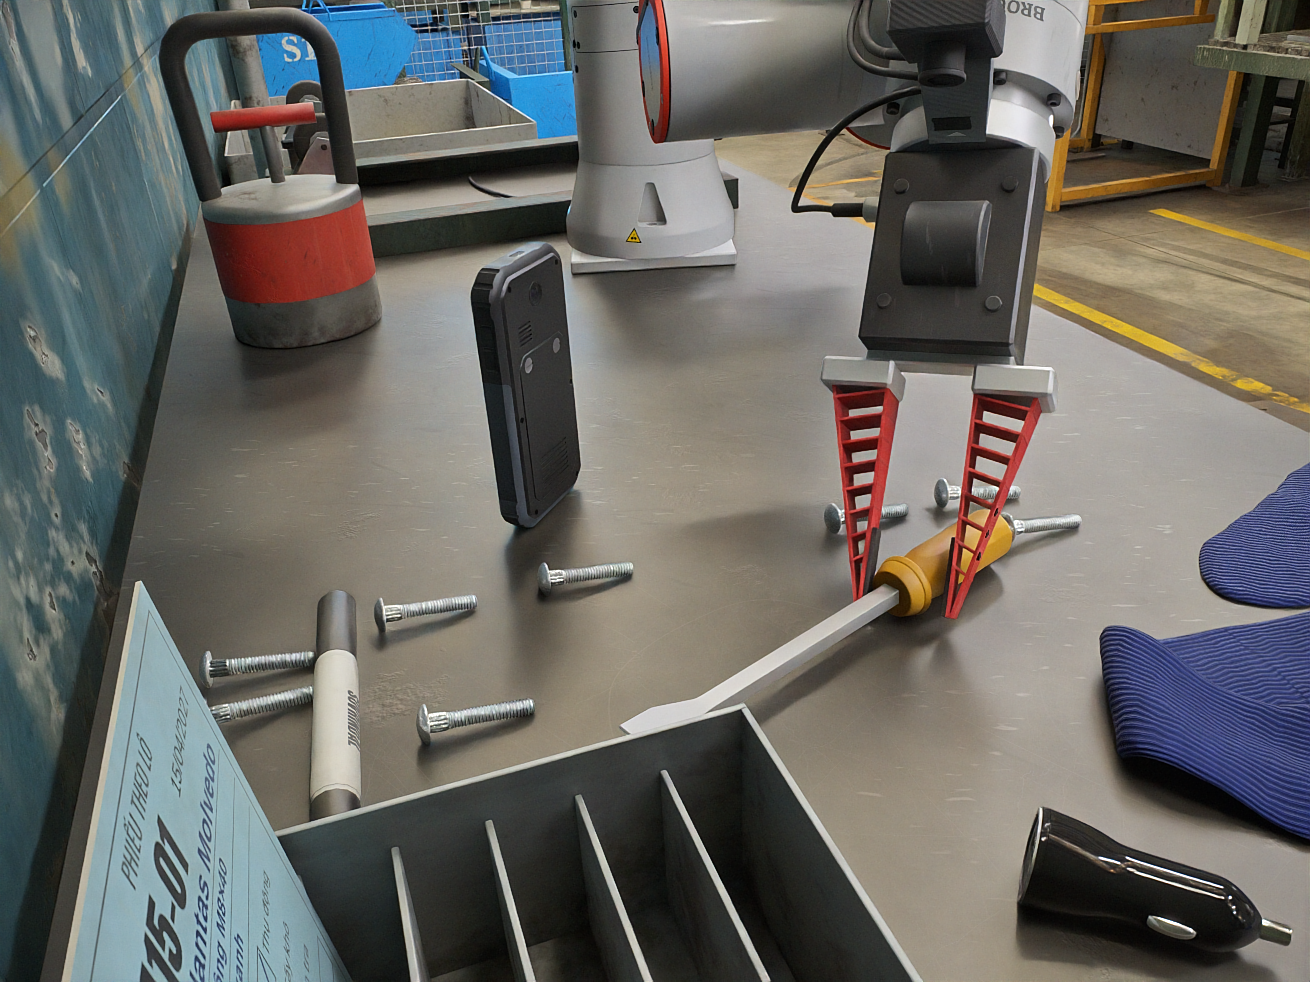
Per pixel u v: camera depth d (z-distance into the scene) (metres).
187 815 0.183
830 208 0.460
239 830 0.211
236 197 0.716
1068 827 0.292
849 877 0.228
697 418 0.604
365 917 0.268
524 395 0.468
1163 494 0.503
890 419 0.434
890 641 0.413
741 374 0.659
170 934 0.158
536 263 0.461
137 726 0.173
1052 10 0.409
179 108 0.688
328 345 0.742
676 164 0.837
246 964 0.189
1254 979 0.278
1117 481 0.516
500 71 4.451
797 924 0.269
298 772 0.364
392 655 0.420
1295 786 0.326
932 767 0.351
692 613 0.436
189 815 0.184
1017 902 0.303
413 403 0.644
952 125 0.408
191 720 0.203
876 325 0.421
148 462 0.588
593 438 0.588
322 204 0.707
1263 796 0.324
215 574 0.481
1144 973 0.281
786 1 0.505
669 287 0.820
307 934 0.238
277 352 0.735
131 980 0.140
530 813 0.270
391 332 0.760
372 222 0.929
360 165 1.162
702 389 0.641
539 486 0.495
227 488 0.556
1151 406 0.589
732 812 0.296
